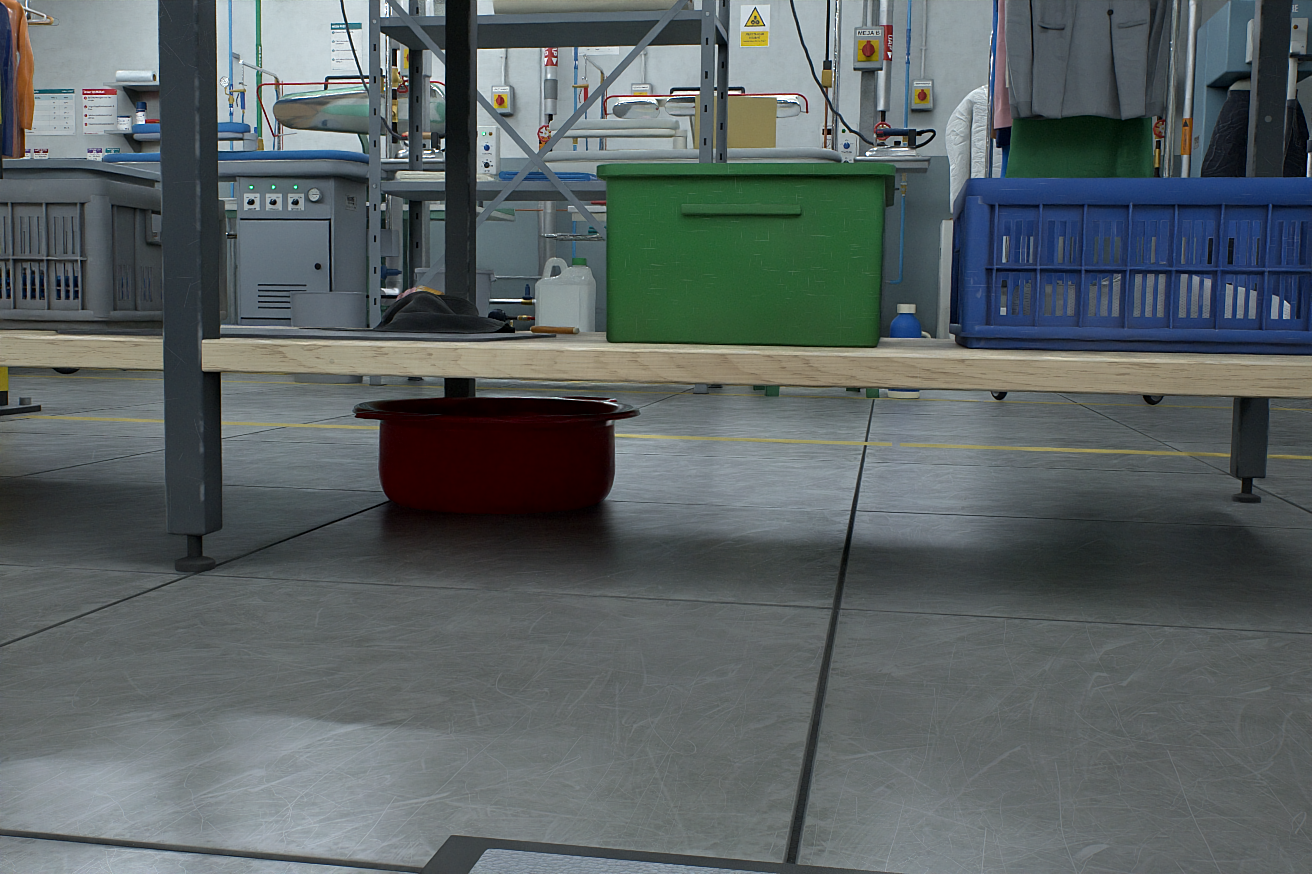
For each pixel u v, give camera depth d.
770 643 1.046
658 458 2.351
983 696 0.908
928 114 8.054
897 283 8.022
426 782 0.727
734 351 1.179
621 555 1.412
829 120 8.157
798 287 1.352
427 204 6.144
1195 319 1.332
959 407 3.793
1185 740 0.820
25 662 0.956
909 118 8.075
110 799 0.695
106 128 8.976
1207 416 3.592
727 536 1.542
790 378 1.172
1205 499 1.928
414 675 0.938
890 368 1.156
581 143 8.433
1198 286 1.370
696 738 0.810
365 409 1.708
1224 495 1.976
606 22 4.184
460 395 2.078
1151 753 0.794
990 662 0.998
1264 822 0.688
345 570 1.308
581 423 1.700
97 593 1.188
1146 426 3.222
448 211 2.057
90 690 0.889
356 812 0.682
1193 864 0.633
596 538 1.515
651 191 1.368
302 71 8.710
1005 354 1.190
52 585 1.218
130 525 1.554
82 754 0.763
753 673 0.958
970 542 1.528
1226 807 0.708
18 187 1.533
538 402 1.969
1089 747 0.804
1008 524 1.665
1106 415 3.572
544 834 0.658
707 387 4.225
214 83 1.272
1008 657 1.013
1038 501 1.878
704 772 0.750
